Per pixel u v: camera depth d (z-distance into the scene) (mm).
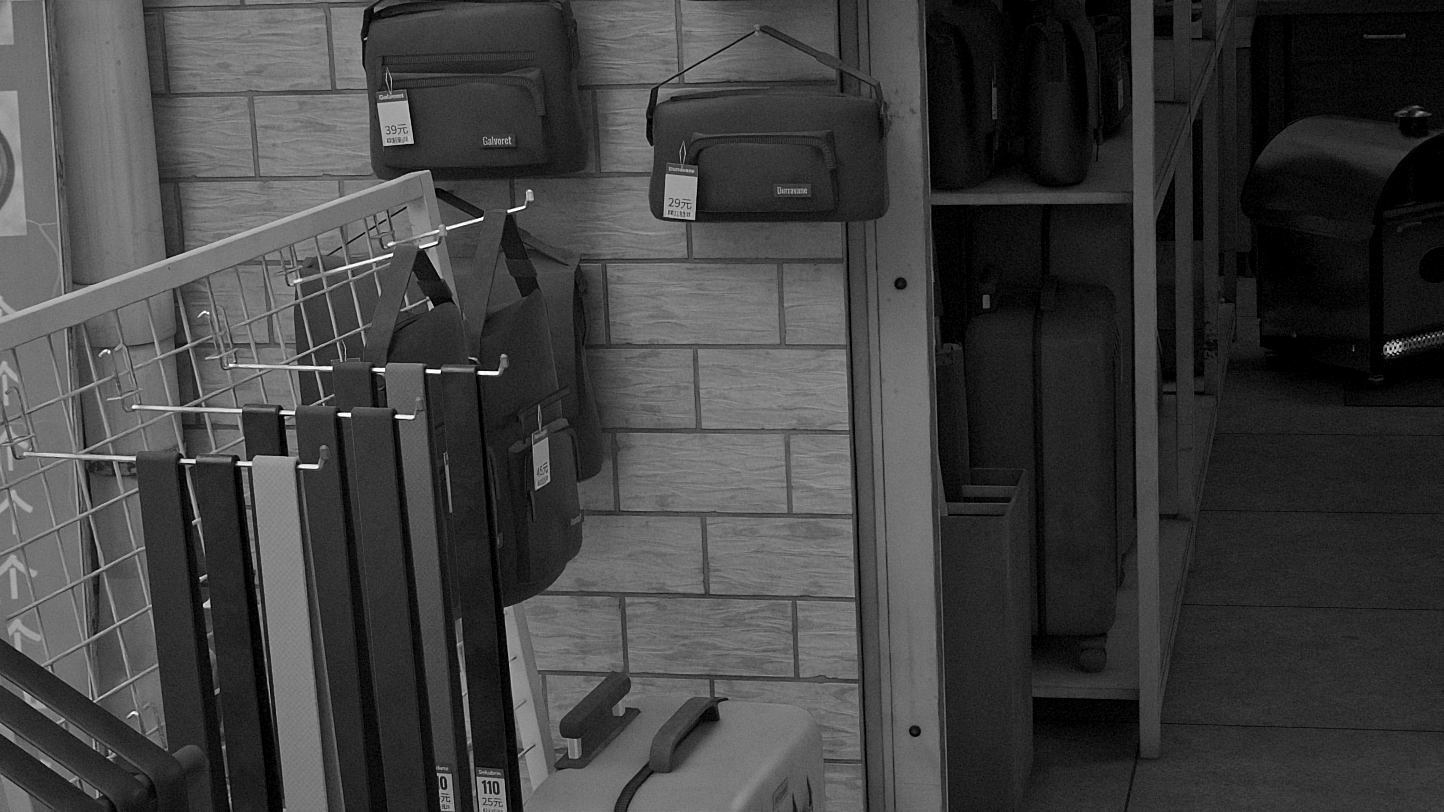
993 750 3970
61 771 3040
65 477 3013
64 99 3084
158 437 3180
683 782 2715
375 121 3046
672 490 3171
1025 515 4095
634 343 3138
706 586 3190
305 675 2223
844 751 3203
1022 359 4192
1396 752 4208
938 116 4117
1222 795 4075
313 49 3134
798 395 3112
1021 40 4095
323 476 2364
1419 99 7961
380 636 2381
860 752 3199
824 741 3205
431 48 3008
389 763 2408
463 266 3071
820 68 3017
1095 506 4230
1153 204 4026
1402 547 5211
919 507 3135
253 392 3251
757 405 3125
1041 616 4283
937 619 3210
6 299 2997
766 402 3122
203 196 3205
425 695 2404
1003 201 4102
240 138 3178
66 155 3102
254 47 3148
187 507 2242
